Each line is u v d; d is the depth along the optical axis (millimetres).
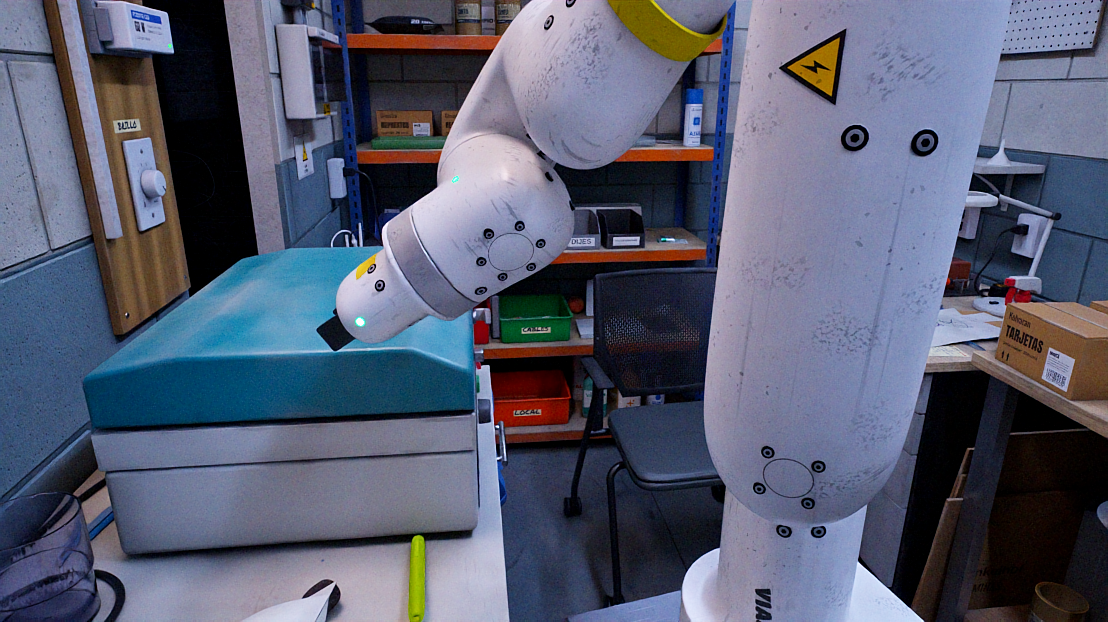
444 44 2162
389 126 2465
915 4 203
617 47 338
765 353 252
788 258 238
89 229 793
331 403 601
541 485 2462
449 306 425
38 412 690
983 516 1477
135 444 591
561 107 354
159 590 595
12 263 659
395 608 576
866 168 219
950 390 1578
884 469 261
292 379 590
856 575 459
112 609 565
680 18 332
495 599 586
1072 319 1253
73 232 761
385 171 2665
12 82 672
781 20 223
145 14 827
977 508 1476
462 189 404
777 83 228
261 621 455
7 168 656
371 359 593
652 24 326
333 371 592
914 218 222
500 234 398
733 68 2704
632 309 2051
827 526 368
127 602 581
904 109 212
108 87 821
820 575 378
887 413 247
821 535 370
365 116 2586
